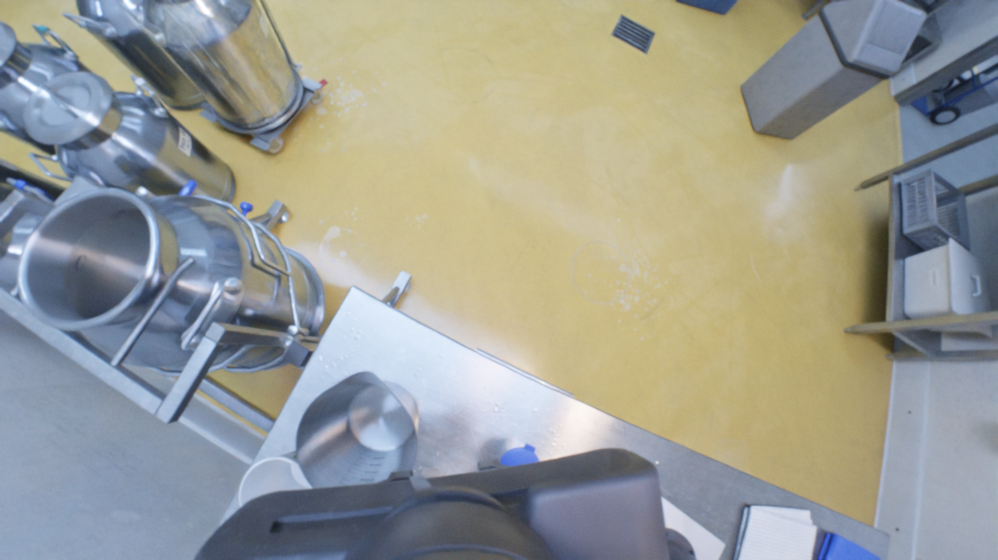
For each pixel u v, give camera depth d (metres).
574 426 0.500
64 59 0.921
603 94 1.840
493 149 1.626
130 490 0.628
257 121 1.284
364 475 0.361
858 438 1.557
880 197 2.090
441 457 0.459
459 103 1.666
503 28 1.857
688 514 0.488
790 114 1.790
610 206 1.651
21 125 0.865
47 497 0.504
